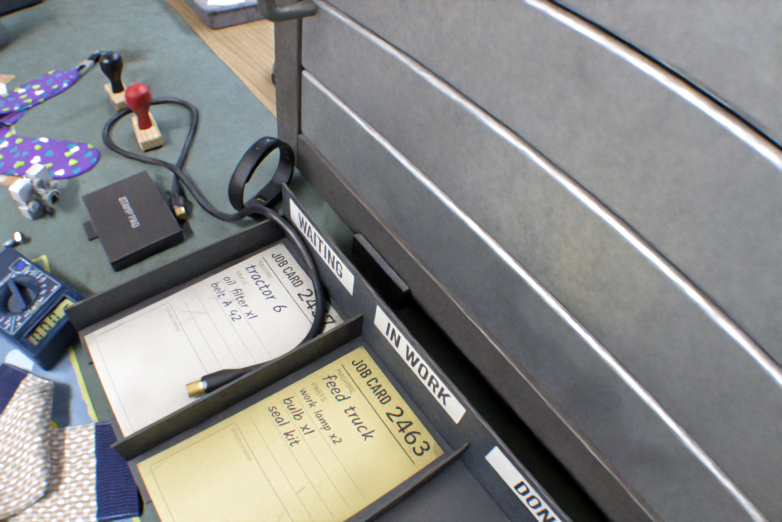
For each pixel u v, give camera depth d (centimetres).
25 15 77.7
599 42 19.6
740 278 18.4
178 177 50.6
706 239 19.2
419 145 33.8
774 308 17.5
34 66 65.2
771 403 18.9
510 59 24.1
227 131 58.3
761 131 15.6
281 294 40.1
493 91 26.1
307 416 33.8
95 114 58.2
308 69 42.3
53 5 81.0
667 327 22.7
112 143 53.6
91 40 71.6
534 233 28.2
